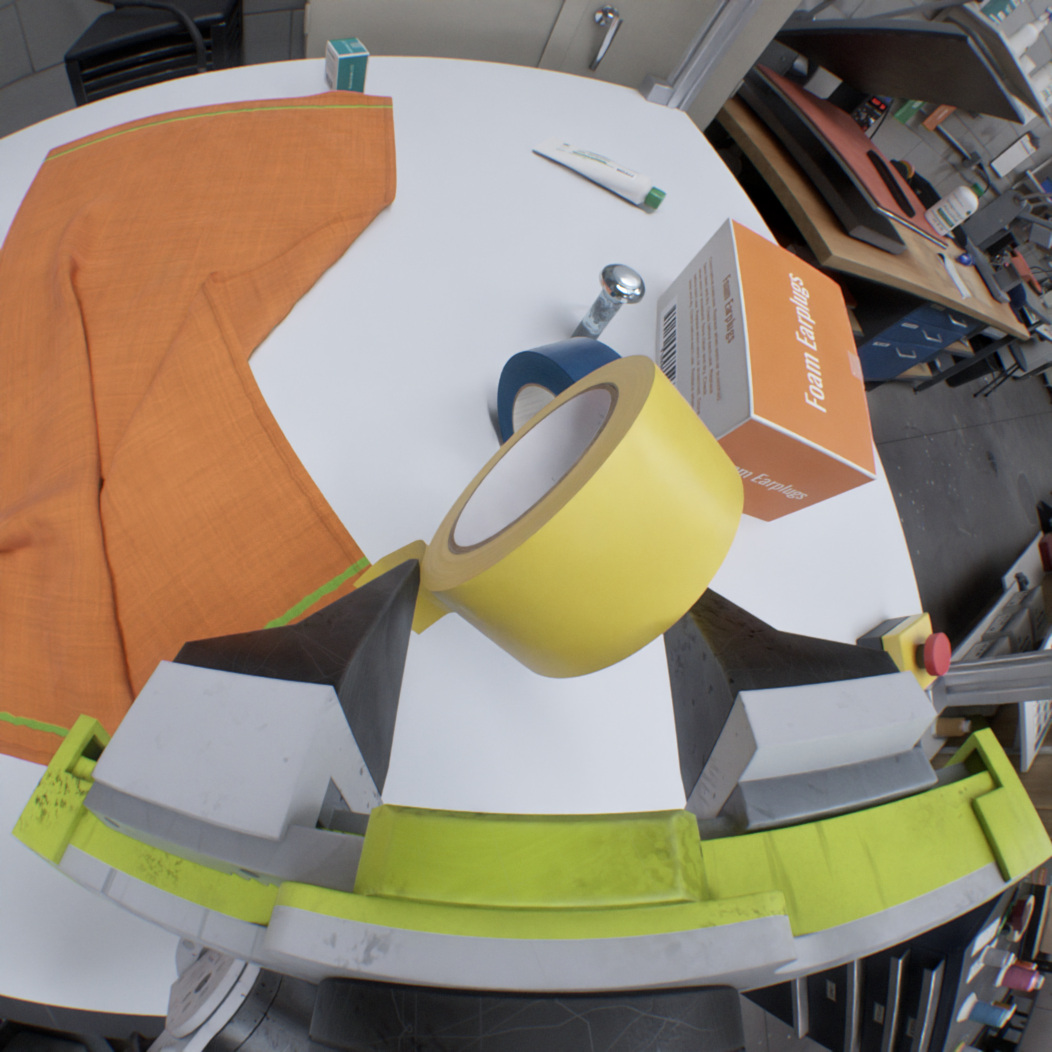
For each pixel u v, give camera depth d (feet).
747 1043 3.443
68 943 0.509
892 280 2.889
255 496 0.934
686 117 1.931
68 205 0.906
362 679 0.286
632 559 0.315
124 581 0.796
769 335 0.940
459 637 0.994
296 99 1.246
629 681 1.075
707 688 0.283
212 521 0.893
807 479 1.027
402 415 1.076
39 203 0.869
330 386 1.043
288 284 1.020
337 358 1.063
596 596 0.323
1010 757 2.564
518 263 1.287
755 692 0.234
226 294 1.007
